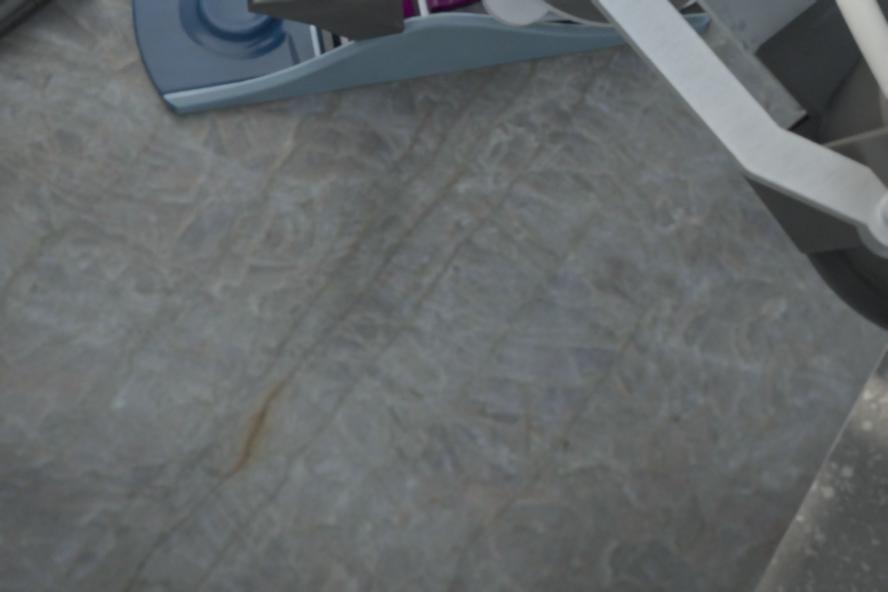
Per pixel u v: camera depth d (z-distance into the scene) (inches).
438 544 23.03
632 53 25.57
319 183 24.80
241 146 24.98
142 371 23.81
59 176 24.79
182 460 23.38
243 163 24.89
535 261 24.42
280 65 25.27
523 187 24.81
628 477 23.37
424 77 25.39
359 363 23.88
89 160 24.88
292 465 23.38
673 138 25.10
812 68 18.21
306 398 23.70
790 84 18.22
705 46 15.93
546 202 24.73
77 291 24.19
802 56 18.23
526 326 24.09
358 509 23.18
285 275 24.31
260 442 23.48
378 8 22.63
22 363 23.83
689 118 25.21
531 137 25.08
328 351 23.93
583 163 24.95
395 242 24.50
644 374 23.87
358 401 23.69
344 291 24.24
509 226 24.60
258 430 23.54
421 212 24.66
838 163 15.75
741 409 23.72
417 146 25.01
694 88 15.82
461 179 24.84
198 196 24.71
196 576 22.85
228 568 22.89
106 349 23.91
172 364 23.85
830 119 17.66
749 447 23.53
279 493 23.24
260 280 24.28
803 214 17.44
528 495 23.27
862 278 17.82
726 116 15.78
